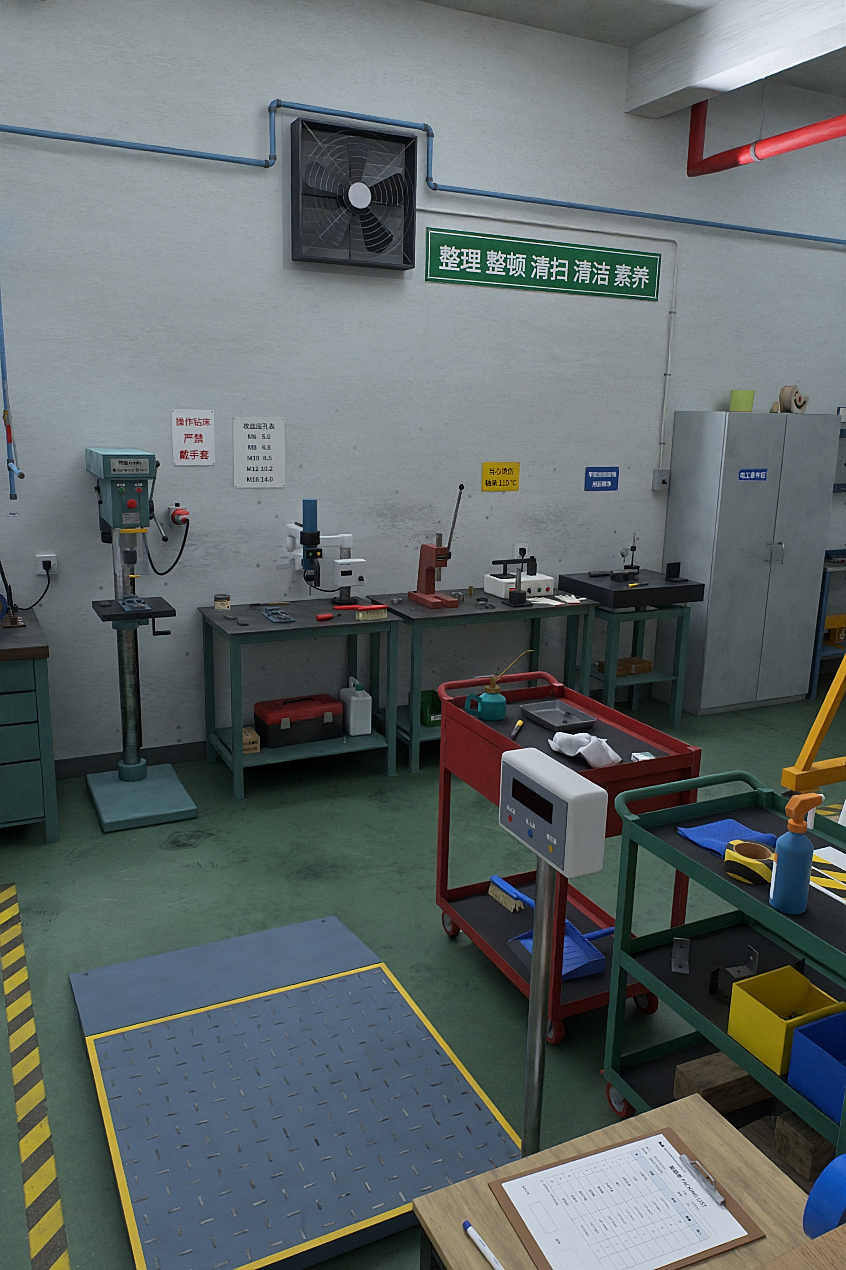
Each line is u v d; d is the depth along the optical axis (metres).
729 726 5.596
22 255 4.040
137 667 4.386
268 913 3.427
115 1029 2.673
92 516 4.392
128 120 4.105
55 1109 2.459
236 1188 2.139
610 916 3.133
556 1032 2.715
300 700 4.703
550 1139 2.398
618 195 5.235
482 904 3.264
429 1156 2.244
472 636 5.440
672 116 5.277
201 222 4.324
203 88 4.207
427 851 3.934
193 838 4.000
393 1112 2.380
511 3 4.540
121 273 4.224
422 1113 2.379
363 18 4.441
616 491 5.662
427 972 3.093
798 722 5.699
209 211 4.328
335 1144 2.273
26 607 4.352
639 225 5.335
